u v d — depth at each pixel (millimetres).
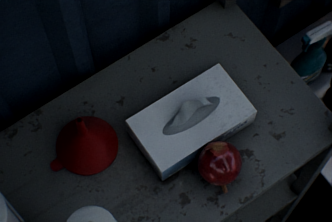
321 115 1215
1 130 1230
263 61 1260
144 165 1172
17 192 1151
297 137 1196
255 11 1602
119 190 1153
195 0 1352
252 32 1286
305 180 1449
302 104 1223
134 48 1357
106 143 1156
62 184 1157
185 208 1141
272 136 1197
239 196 1150
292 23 1843
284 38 1906
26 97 1238
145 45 1272
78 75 1245
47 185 1156
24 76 1172
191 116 1155
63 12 1039
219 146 1106
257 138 1195
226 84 1181
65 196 1148
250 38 1280
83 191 1152
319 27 1503
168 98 1169
